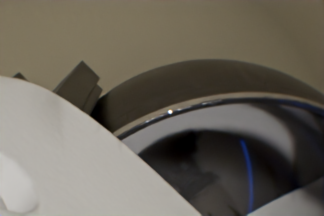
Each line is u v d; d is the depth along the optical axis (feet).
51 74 0.437
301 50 0.442
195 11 0.420
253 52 0.439
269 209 0.470
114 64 0.436
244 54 0.440
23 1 0.407
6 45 0.423
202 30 0.427
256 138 0.456
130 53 0.433
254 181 0.475
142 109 0.315
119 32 0.424
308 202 0.445
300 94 0.321
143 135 0.462
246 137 0.459
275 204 0.466
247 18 0.425
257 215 0.476
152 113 0.307
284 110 0.420
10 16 0.412
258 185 0.474
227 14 0.423
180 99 0.310
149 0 0.413
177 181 0.490
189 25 0.425
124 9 0.415
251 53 0.440
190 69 0.336
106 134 0.171
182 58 0.438
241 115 0.446
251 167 0.472
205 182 0.489
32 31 0.419
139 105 0.319
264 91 0.312
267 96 0.306
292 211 0.457
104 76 0.441
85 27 0.420
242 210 0.484
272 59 0.444
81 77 0.356
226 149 0.472
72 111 0.165
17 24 0.416
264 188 0.472
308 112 0.402
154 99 0.317
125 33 0.424
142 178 0.167
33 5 0.409
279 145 0.448
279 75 0.337
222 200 0.489
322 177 0.428
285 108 0.417
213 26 0.427
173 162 0.483
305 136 0.425
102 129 0.172
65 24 0.418
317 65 0.449
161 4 0.415
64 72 0.437
